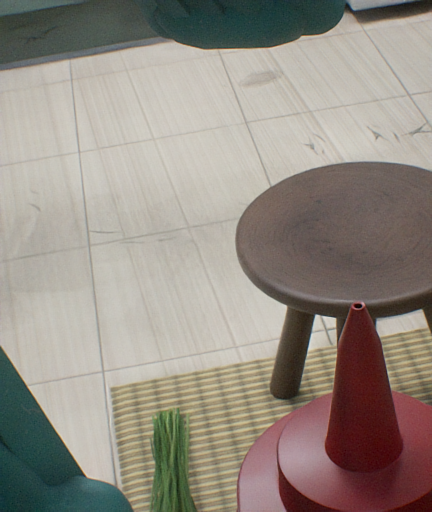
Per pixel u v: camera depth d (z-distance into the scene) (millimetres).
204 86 2323
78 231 1918
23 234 1929
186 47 2496
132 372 1597
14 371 95
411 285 1151
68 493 101
